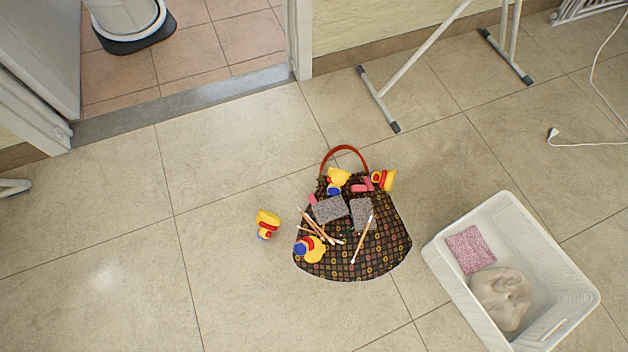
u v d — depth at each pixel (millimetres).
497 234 1008
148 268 916
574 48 1426
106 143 1094
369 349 849
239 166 1077
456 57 1361
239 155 1096
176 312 867
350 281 923
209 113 1169
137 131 1121
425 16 1233
